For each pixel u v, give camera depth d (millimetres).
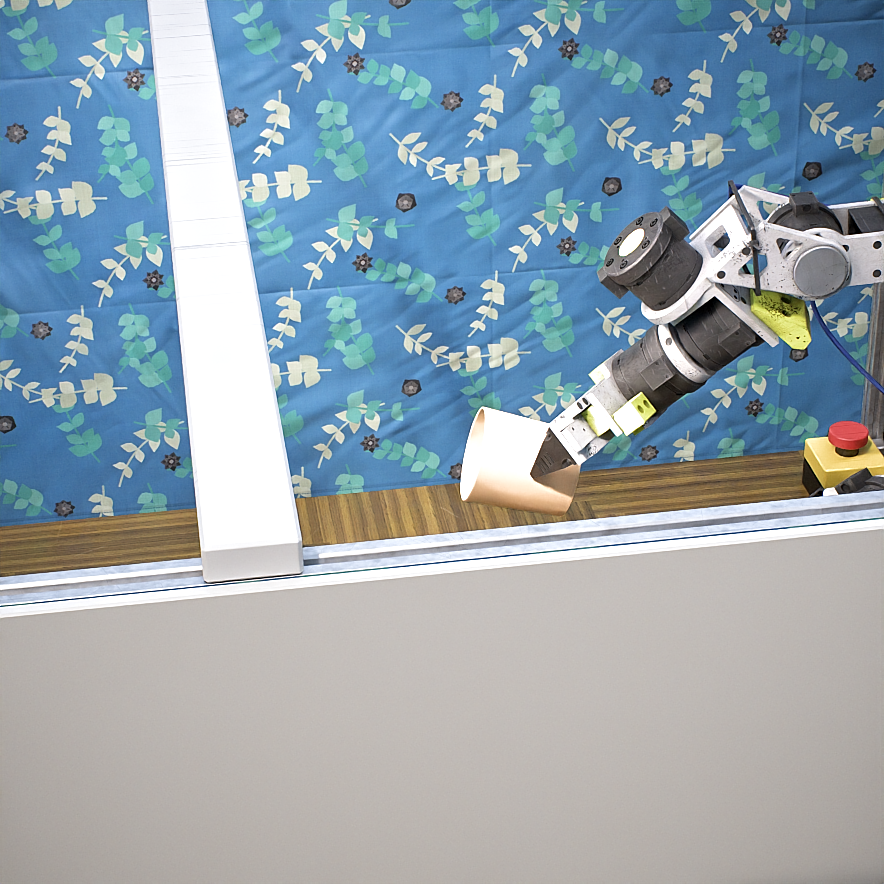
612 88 1997
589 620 770
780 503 785
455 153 2006
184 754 772
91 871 793
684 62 1995
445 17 1937
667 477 2192
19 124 1924
